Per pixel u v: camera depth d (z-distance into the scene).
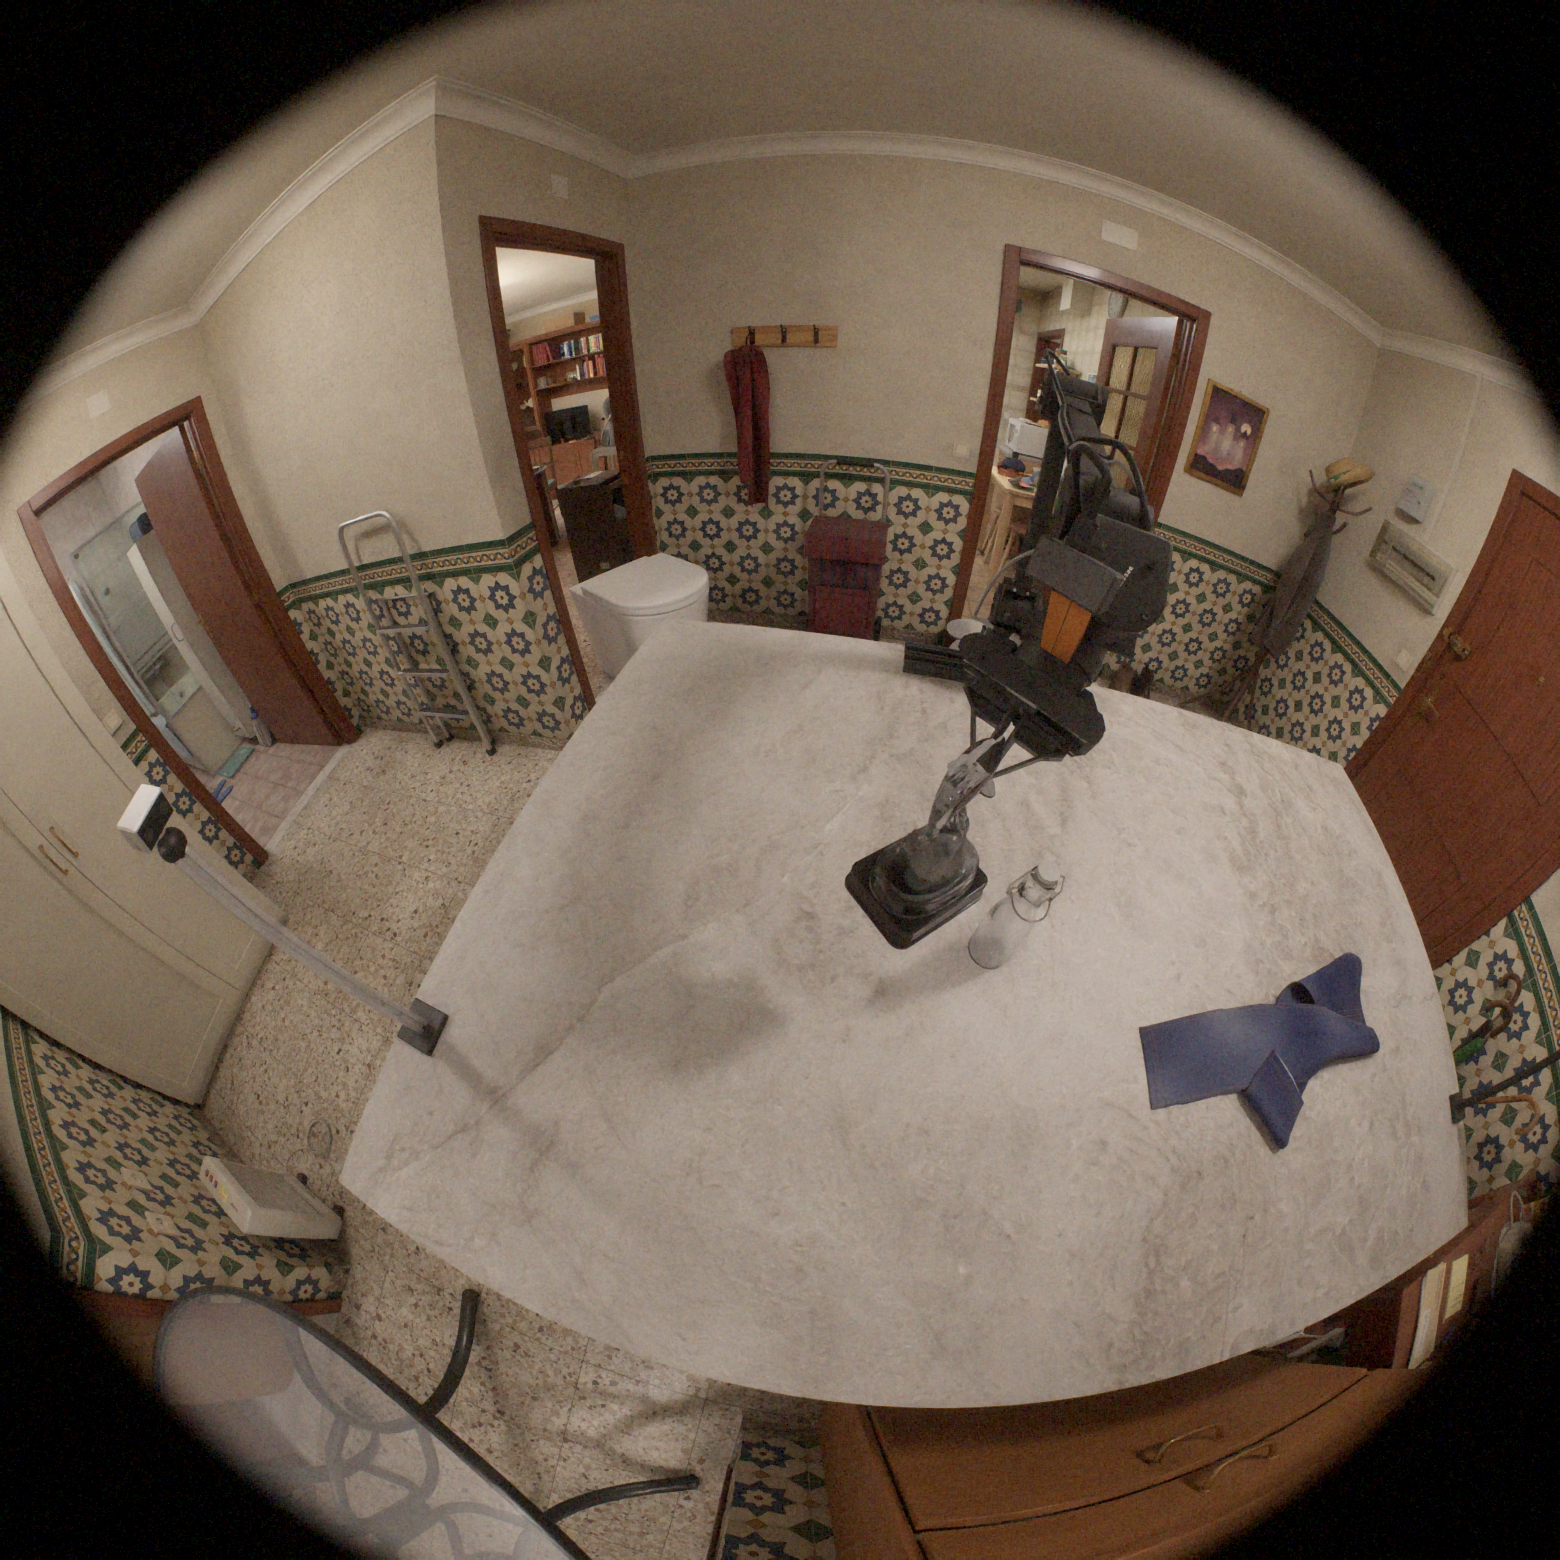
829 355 1.583
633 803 0.734
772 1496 0.324
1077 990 0.533
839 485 2.064
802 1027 0.523
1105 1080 0.456
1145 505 0.241
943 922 0.384
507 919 0.603
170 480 0.795
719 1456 0.523
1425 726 0.874
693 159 0.861
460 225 0.548
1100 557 0.226
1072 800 0.735
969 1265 0.342
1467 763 0.658
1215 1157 0.364
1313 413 0.958
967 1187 0.398
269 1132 0.907
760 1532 0.219
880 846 0.682
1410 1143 0.248
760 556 2.439
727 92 0.449
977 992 0.542
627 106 0.456
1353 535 1.125
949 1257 0.350
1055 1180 0.390
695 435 1.967
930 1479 0.233
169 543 1.042
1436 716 0.791
